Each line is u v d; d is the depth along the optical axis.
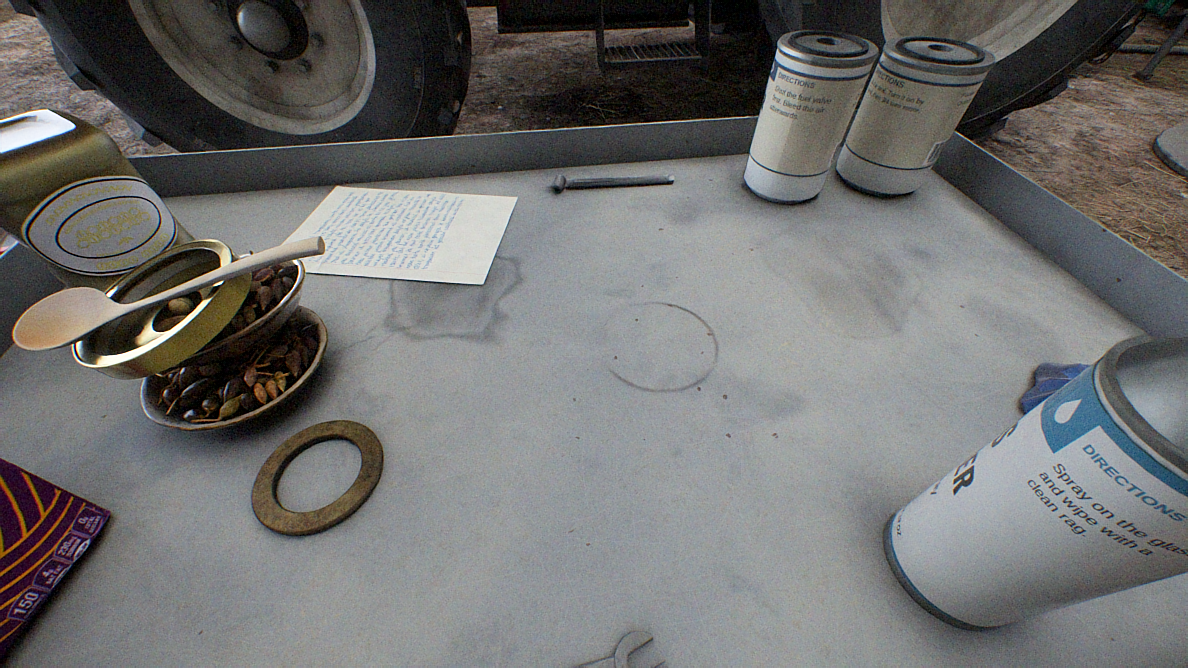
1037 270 0.428
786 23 1.665
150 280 0.286
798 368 0.348
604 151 0.545
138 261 0.327
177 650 0.226
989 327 0.378
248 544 0.259
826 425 0.314
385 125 1.634
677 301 0.396
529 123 2.515
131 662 0.222
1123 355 0.155
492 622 0.235
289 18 1.446
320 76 1.598
